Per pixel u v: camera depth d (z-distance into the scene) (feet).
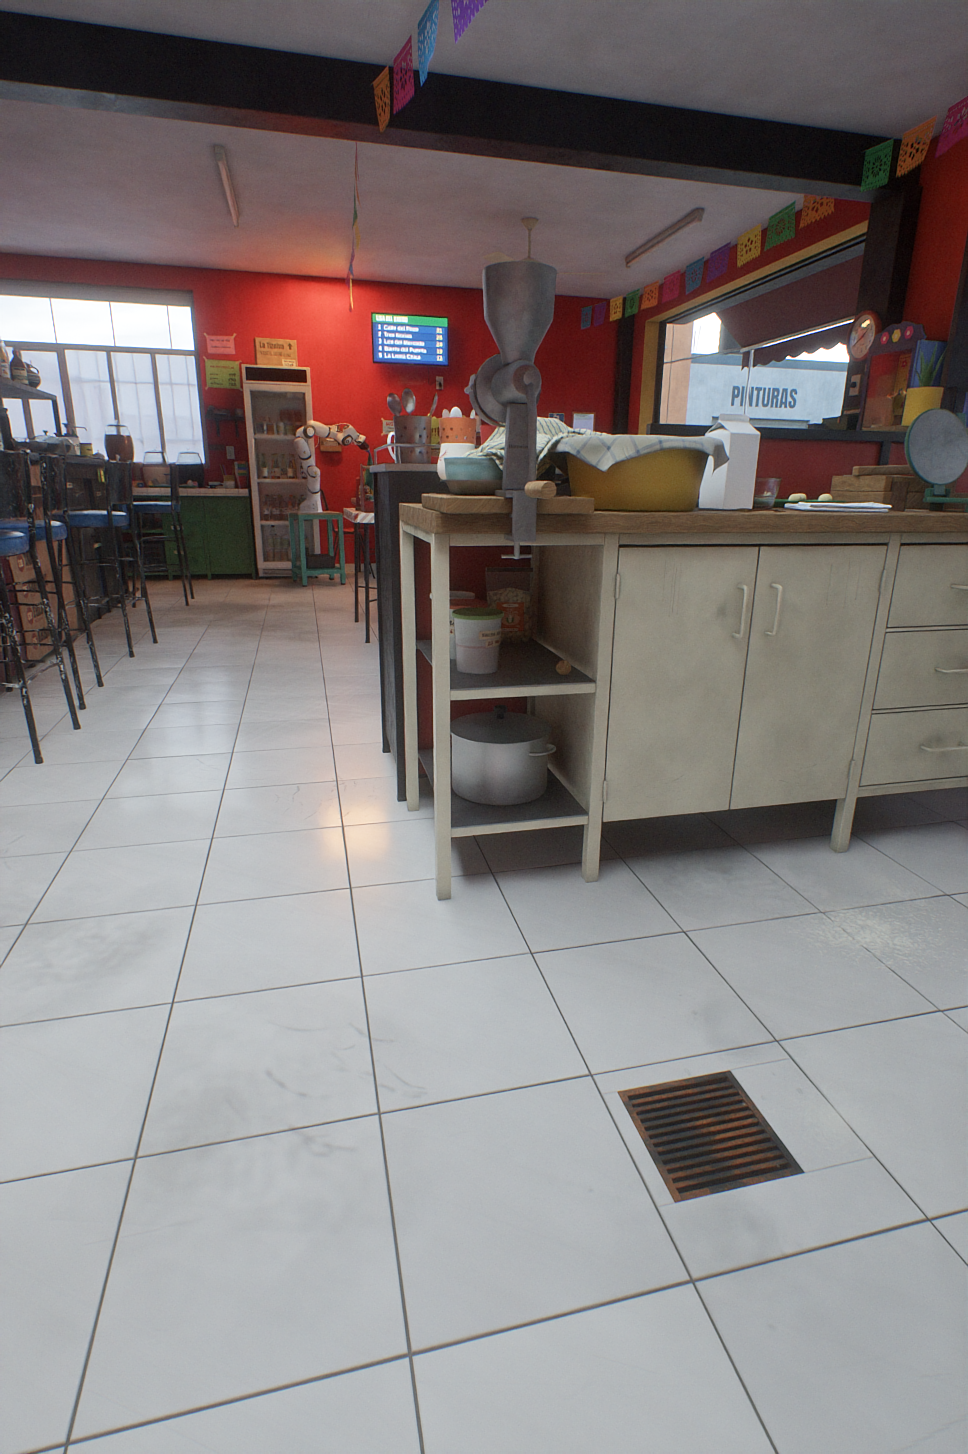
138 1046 4.189
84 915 5.430
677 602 5.421
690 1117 3.776
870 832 6.908
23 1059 4.084
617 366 25.916
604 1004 4.584
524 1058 4.141
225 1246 3.106
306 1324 2.824
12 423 22.487
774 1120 3.760
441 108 11.587
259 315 22.981
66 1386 2.621
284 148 14.129
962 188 12.835
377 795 7.567
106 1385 2.626
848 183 13.416
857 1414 2.574
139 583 22.333
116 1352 2.725
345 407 24.327
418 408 24.870
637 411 25.517
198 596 20.041
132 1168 3.460
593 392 26.092
